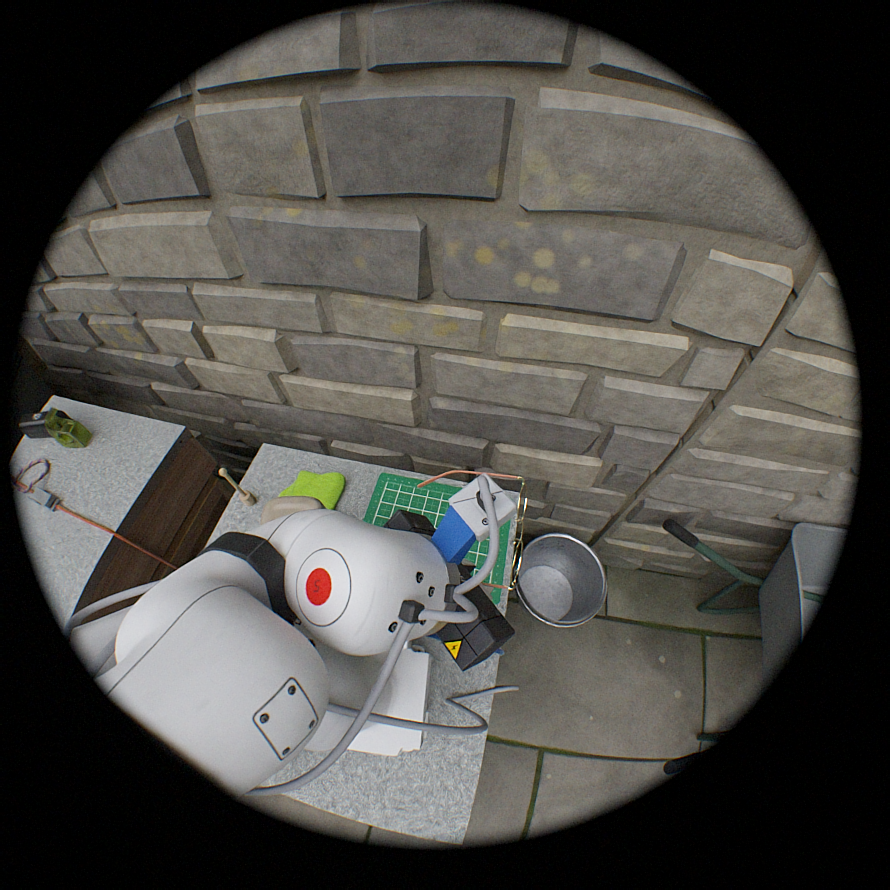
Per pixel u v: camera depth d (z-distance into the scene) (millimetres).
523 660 1196
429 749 424
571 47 331
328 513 260
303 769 408
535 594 1322
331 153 472
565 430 830
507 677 1166
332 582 200
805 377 536
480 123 413
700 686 1093
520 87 383
